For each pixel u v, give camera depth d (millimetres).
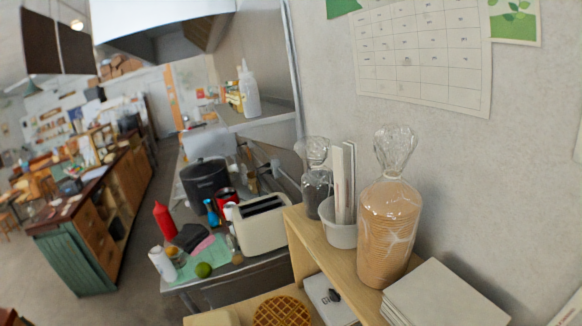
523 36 135
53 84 5856
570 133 115
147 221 2853
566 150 122
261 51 951
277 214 879
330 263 417
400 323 248
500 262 217
